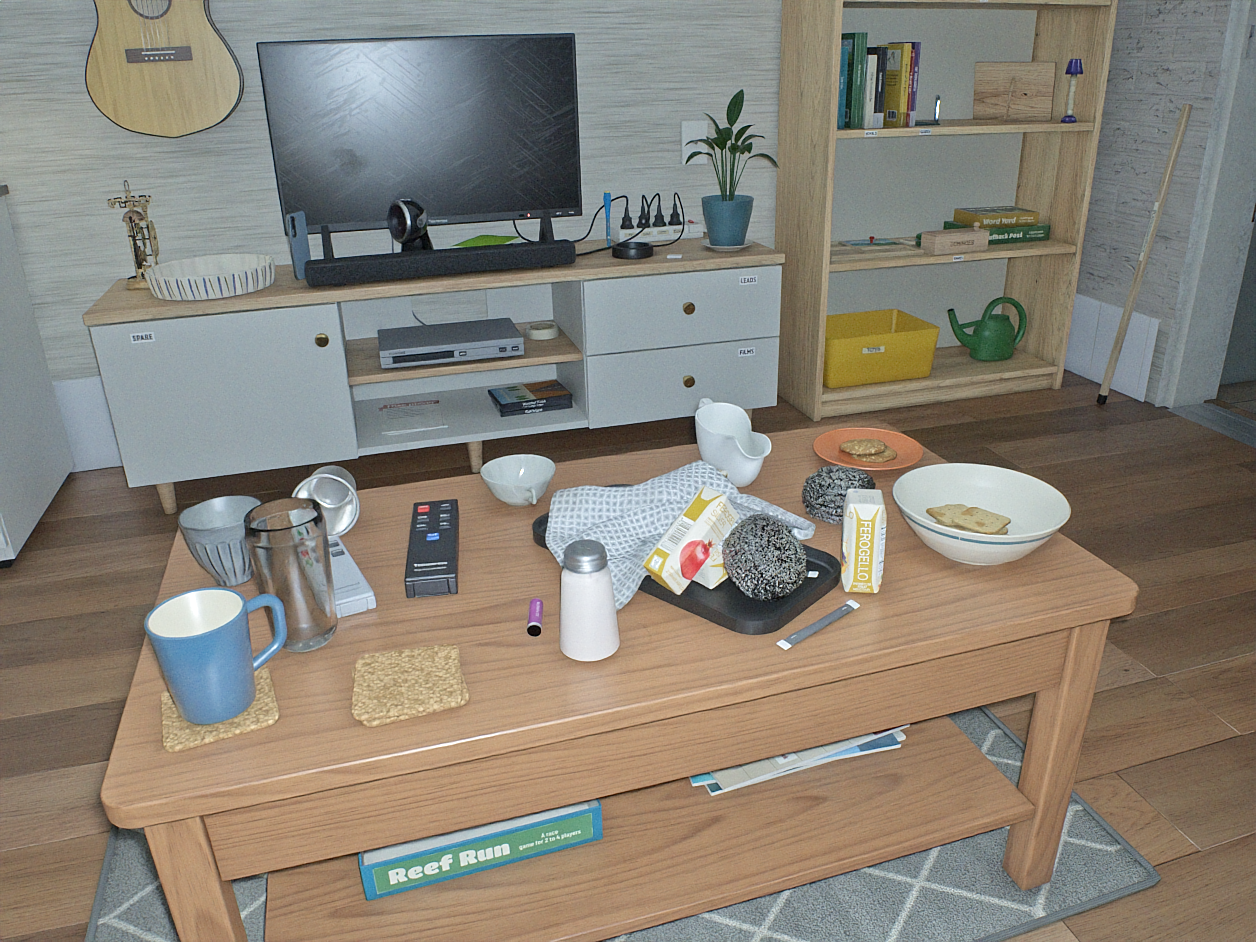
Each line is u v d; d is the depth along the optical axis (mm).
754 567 918
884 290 2910
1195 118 2438
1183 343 2619
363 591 965
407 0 2258
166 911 1136
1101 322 2862
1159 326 2658
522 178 2318
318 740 780
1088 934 1084
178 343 2007
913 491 1104
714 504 942
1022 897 1130
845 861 1026
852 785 1134
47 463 2213
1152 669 1556
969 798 1107
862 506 938
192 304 1991
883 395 2716
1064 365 3046
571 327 2402
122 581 1907
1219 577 1821
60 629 1743
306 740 781
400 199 2200
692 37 2482
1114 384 2844
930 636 901
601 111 2488
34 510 2089
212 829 776
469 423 2370
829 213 2433
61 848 1240
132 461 2071
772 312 2382
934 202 2844
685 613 950
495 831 1075
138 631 1733
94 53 2031
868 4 2377
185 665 758
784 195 2645
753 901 1140
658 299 2282
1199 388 2693
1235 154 2420
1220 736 1395
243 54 2201
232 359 2052
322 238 2231
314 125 2151
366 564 1057
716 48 2510
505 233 2538
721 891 992
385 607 972
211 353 2034
